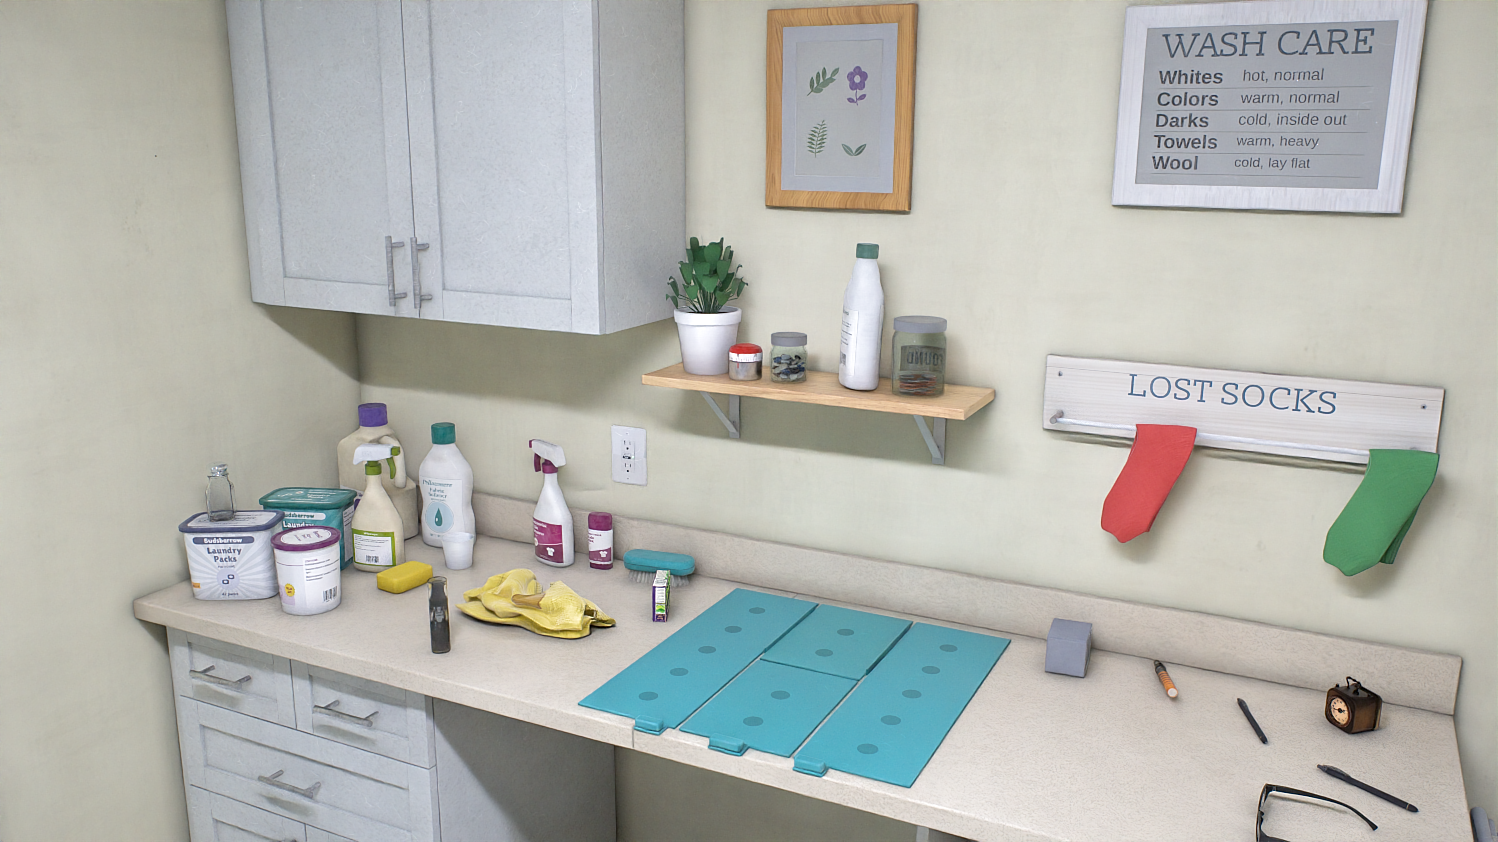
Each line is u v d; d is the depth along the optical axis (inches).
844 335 82.99
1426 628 74.64
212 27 92.31
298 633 85.40
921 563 89.04
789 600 91.54
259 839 93.23
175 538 94.29
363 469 103.55
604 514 97.60
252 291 98.17
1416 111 69.24
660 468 97.64
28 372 82.18
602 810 104.58
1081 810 63.58
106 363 87.35
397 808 85.45
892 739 70.54
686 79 89.44
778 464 92.70
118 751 91.74
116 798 92.03
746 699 75.42
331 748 86.81
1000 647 83.35
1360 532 72.12
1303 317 74.11
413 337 106.49
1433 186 69.63
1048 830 61.72
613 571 97.93
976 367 84.06
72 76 82.73
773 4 85.21
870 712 73.82
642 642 84.26
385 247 87.69
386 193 89.12
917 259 84.36
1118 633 82.65
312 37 89.20
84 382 85.97
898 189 83.18
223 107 93.98
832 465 90.64
